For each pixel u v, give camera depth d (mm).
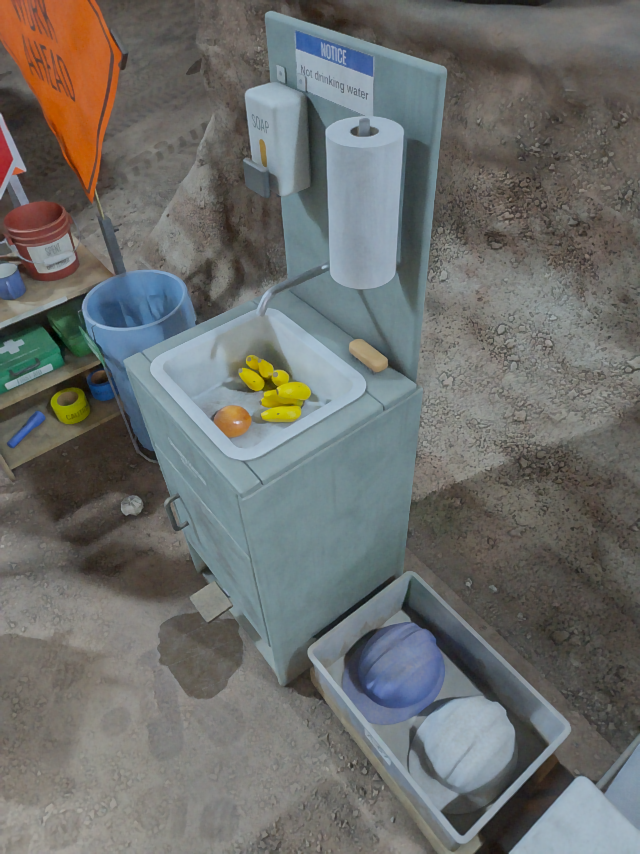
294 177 1158
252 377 1358
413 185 983
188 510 1544
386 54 903
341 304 1323
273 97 1069
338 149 875
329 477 1222
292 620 1490
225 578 1584
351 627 1612
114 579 1984
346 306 1311
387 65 909
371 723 1567
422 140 924
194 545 1730
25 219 2038
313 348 1316
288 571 1336
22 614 1913
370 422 1203
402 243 1071
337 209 943
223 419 1293
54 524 2139
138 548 2060
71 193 3745
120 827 1516
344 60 973
